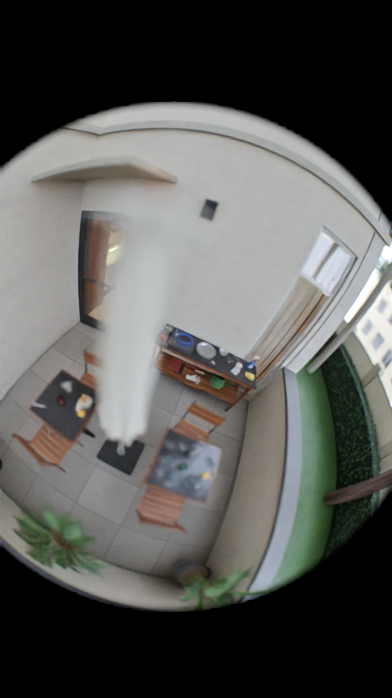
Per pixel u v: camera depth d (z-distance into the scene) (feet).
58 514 3.993
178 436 5.467
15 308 5.537
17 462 4.669
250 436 8.042
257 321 7.028
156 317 1.706
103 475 5.843
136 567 3.217
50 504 4.153
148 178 4.145
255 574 1.691
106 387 2.298
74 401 5.242
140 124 2.222
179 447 5.222
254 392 9.703
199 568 2.961
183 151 3.262
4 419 5.555
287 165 2.401
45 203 3.892
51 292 7.386
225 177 3.709
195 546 4.376
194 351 7.917
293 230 4.121
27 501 3.739
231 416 9.317
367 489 3.199
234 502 5.760
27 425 5.951
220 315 7.523
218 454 5.319
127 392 2.308
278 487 4.162
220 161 3.269
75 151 2.757
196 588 1.621
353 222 2.497
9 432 5.319
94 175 3.648
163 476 4.460
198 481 4.556
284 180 2.937
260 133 1.693
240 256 5.604
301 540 4.211
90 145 2.960
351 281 4.045
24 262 4.853
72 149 2.546
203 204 4.716
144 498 4.578
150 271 1.240
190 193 4.536
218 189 4.135
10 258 4.058
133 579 2.391
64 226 5.703
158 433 7.769
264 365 8.962
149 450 7.128
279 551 2.192
